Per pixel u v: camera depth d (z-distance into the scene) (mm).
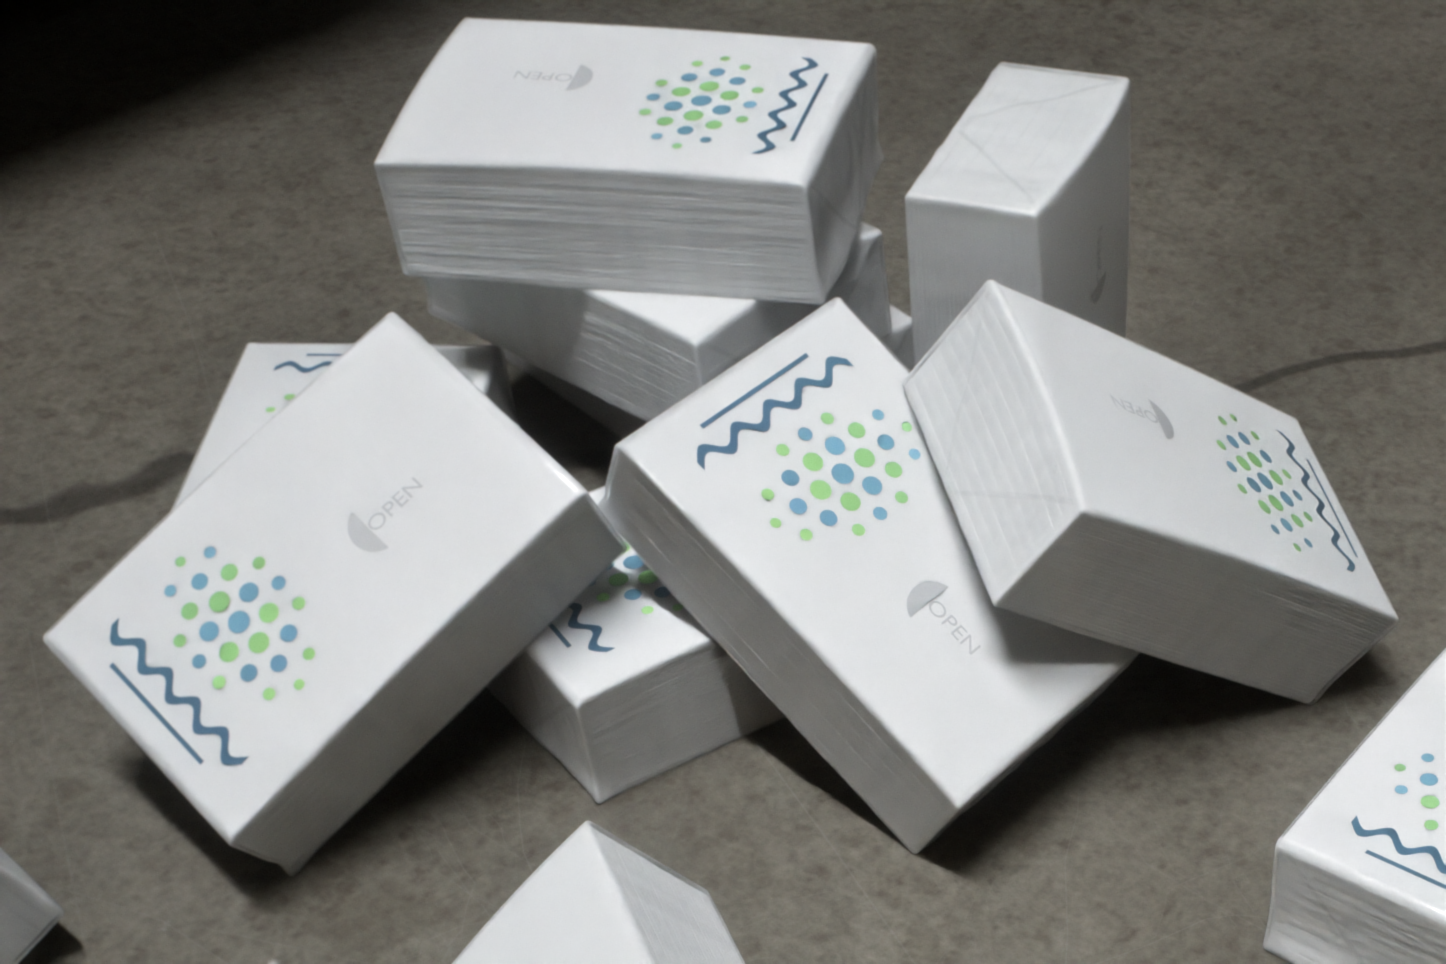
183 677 499
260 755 494
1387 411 643
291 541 503
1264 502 527
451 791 539
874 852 526
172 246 700
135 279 688
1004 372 495
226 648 499
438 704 516
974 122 540
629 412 622
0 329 670
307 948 506
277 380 596
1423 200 719
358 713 494
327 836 521
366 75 773
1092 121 540
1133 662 570
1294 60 780
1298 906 492
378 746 510
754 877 520
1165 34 793
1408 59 781
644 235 552
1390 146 741
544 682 529
